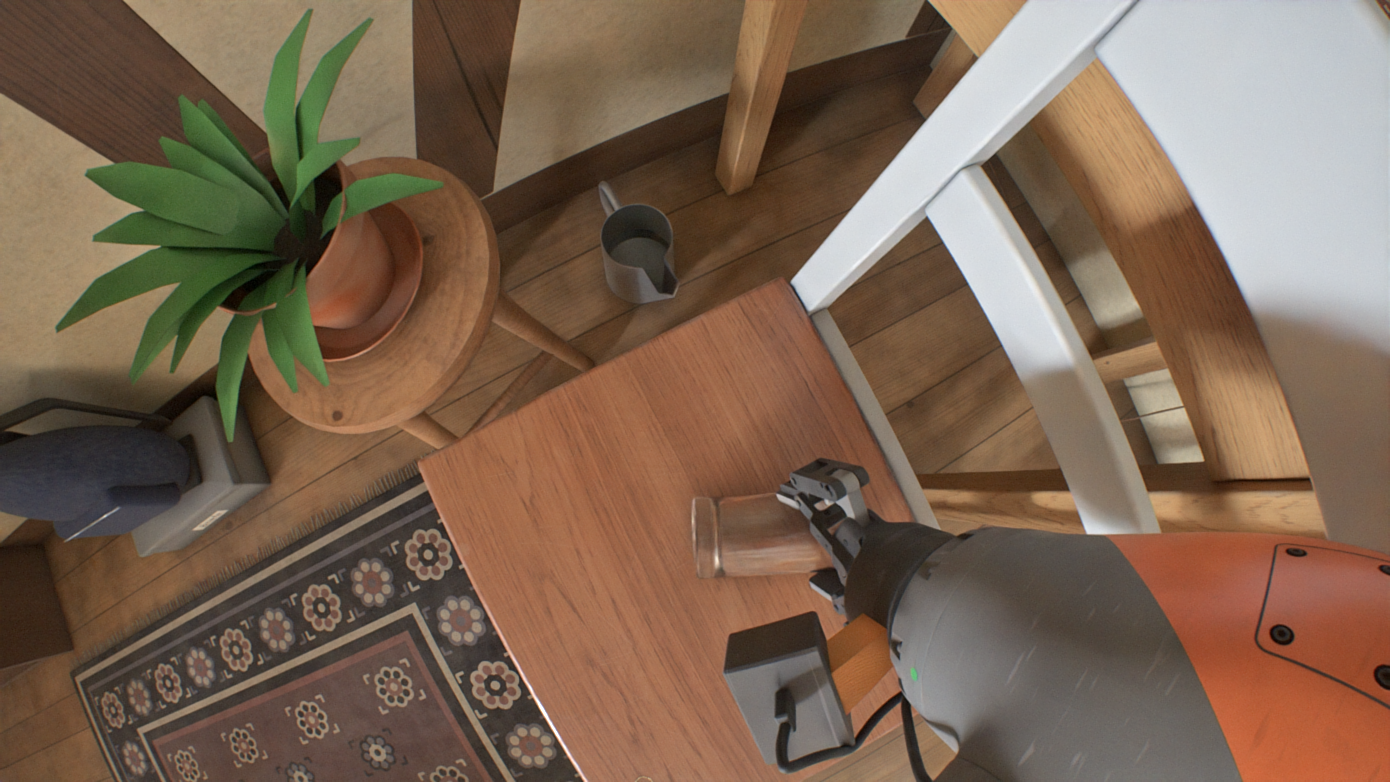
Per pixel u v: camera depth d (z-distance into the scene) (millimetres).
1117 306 850
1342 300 100
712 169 954
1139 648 96
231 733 806
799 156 959
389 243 457
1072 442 249
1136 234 274
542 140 746
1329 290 103
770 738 222
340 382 446
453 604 849
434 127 606
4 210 304
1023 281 236
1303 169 97
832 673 213
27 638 714
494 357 909
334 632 840
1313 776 53
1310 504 196
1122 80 144
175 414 819
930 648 178
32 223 338
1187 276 248
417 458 887
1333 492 119
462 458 439
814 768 406
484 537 431
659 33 631
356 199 320
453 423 894
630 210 802
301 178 281
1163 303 275
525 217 927
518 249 933
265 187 332
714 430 442
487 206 835
